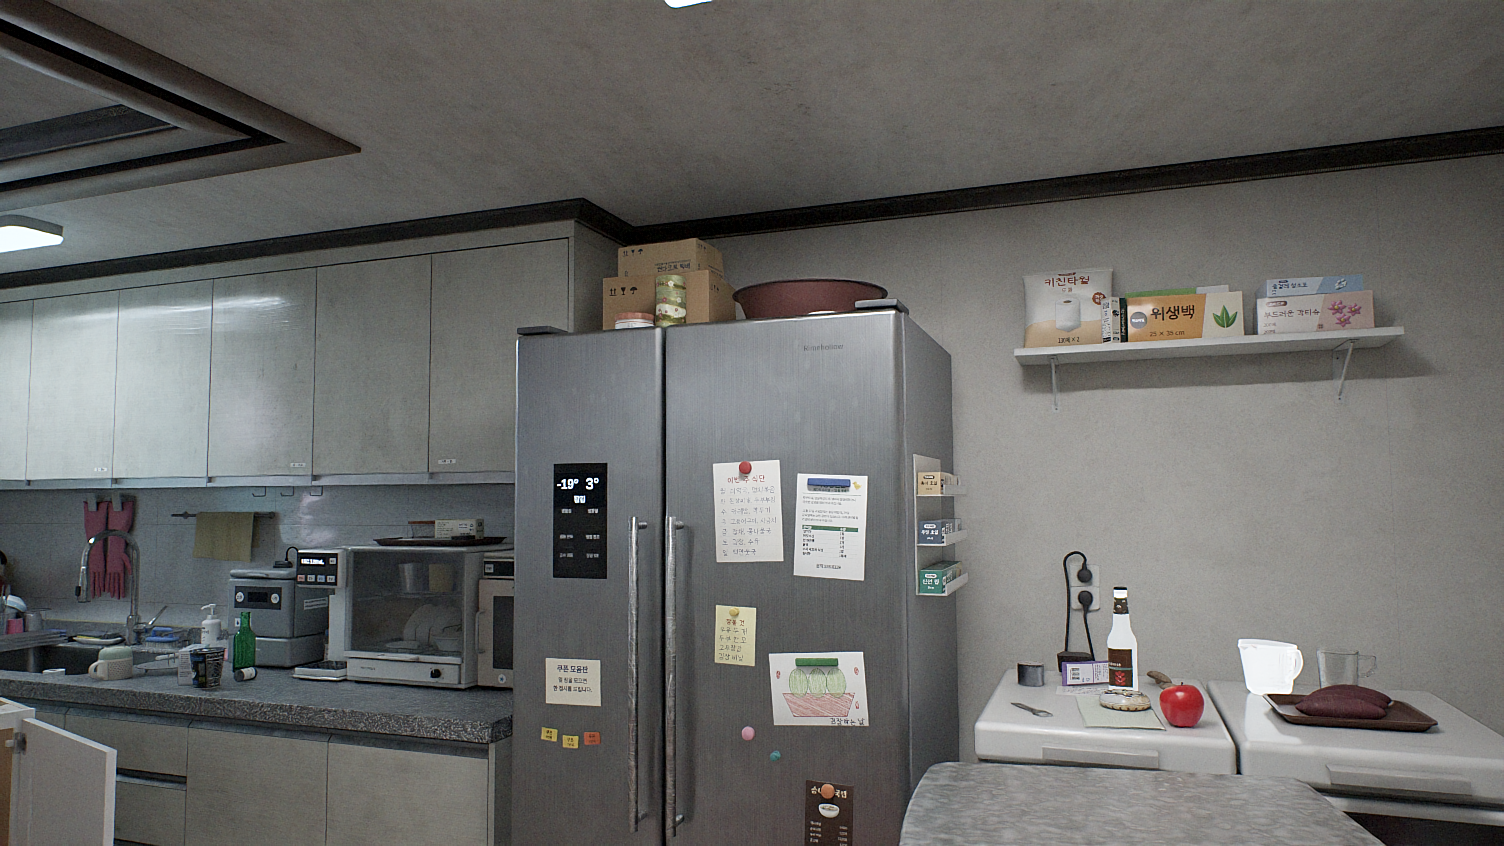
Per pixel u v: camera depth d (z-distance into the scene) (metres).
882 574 1.894
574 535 2.141
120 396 3.325
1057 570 2.517
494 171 2.449
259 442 3.090
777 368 1.997
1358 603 2.277
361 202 2.698
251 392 3.115
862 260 2.753
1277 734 1.735
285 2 1.609
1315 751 1.646
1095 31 1.729
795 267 2.823
